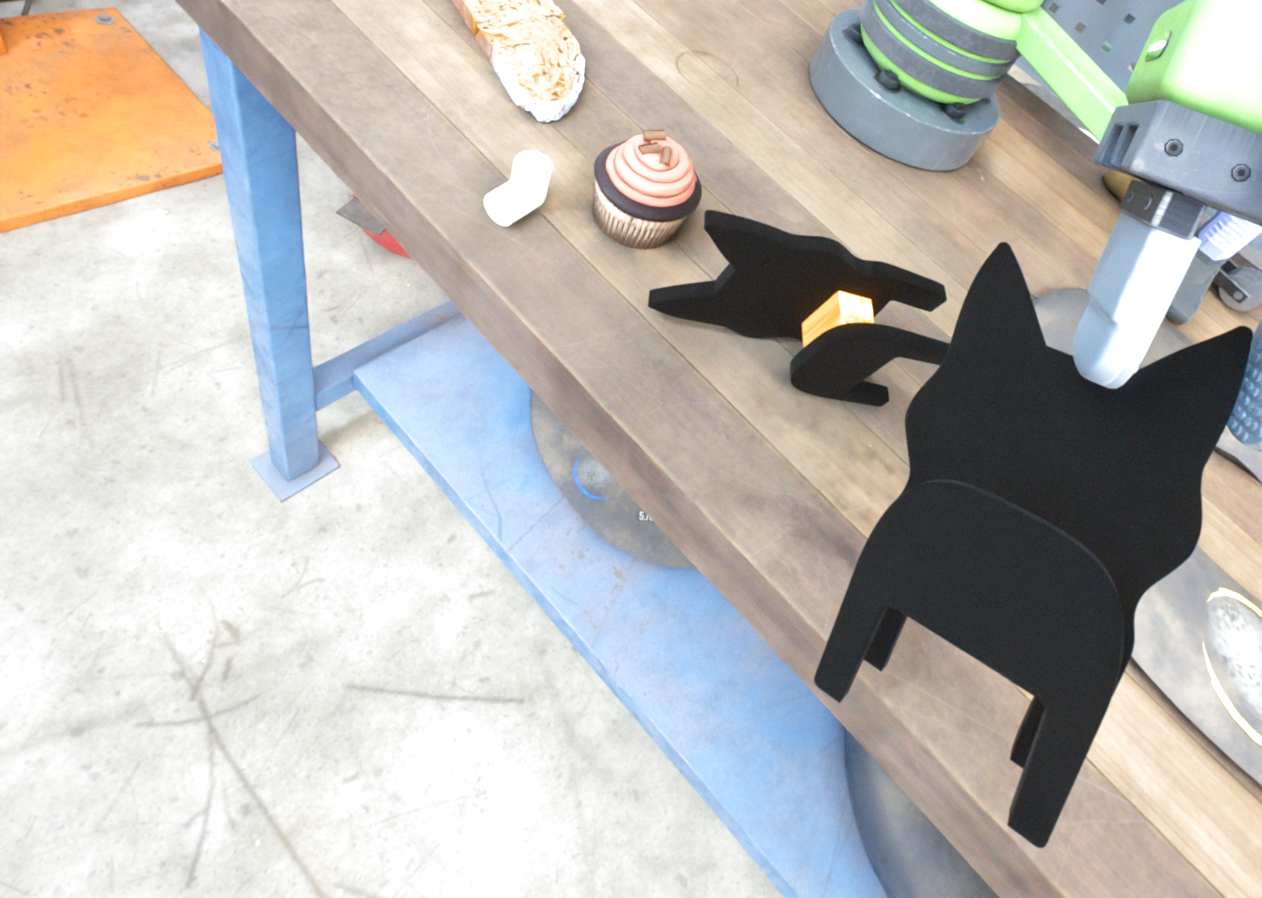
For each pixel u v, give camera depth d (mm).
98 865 741
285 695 876
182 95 1336
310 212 1317
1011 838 305
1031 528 198
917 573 205
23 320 1025
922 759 320
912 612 203
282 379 848
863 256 523
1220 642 401
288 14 449
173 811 783
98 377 1015
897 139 608
